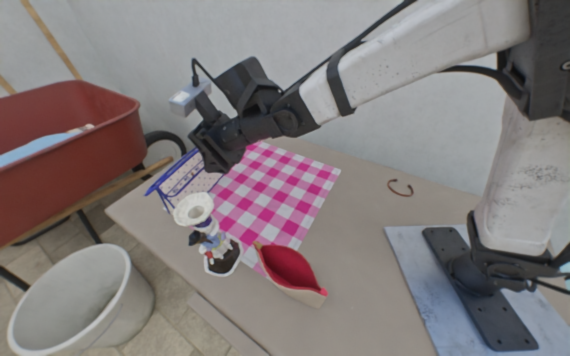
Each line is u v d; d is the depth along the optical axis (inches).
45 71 45.46
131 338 29.32
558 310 13.26
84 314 29.49
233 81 11.16
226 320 13.86
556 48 5.12
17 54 41.54
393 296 14.10
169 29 33.21
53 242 41.21
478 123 19.29
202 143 13.70
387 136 24.74
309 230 17.97
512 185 8.45
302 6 21.15
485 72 7.05
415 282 14.40
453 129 20.66
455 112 19.72
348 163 24.27
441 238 16.32
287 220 18.74
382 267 15.52
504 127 8.25
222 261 15.20
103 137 27.99
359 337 12.56
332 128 28.19
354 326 12.96
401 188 21.20
